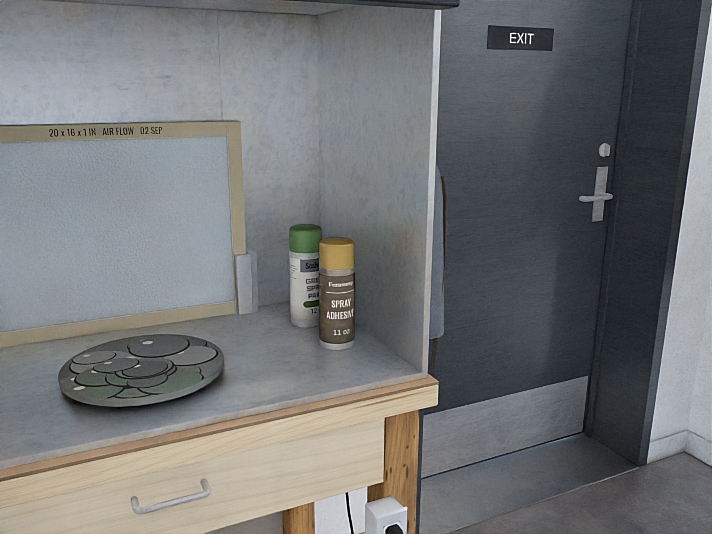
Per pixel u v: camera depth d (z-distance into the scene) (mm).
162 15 1212
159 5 1190
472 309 2258
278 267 1439
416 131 1041
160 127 1231
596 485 2345
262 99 1332
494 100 2086
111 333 1276
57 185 1182
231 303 1381
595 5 2168
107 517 929
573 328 2499
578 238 2394
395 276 1160
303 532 1747
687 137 2136
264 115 1342
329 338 1200
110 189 1223
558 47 2144
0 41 1112
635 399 2429
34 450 871
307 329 1304
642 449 2442
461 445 2392
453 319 2232
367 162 1209
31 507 878
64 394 1027
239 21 1274
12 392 1032
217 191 1313
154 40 1216
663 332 2327
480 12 1986
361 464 1104
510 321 2349
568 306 2458
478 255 2212
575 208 2352
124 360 1090
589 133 2293
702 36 2053
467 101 2043
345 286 1175
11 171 1145
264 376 1094
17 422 942
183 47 1241
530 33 2079
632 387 2436
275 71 1329
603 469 2434
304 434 1016
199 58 1259
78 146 1182
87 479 881
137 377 1027
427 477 2359
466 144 2081
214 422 965
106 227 1237
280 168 1385
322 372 1111
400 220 1121
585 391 2616
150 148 1237
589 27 2180
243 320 1350
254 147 1349
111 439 903
